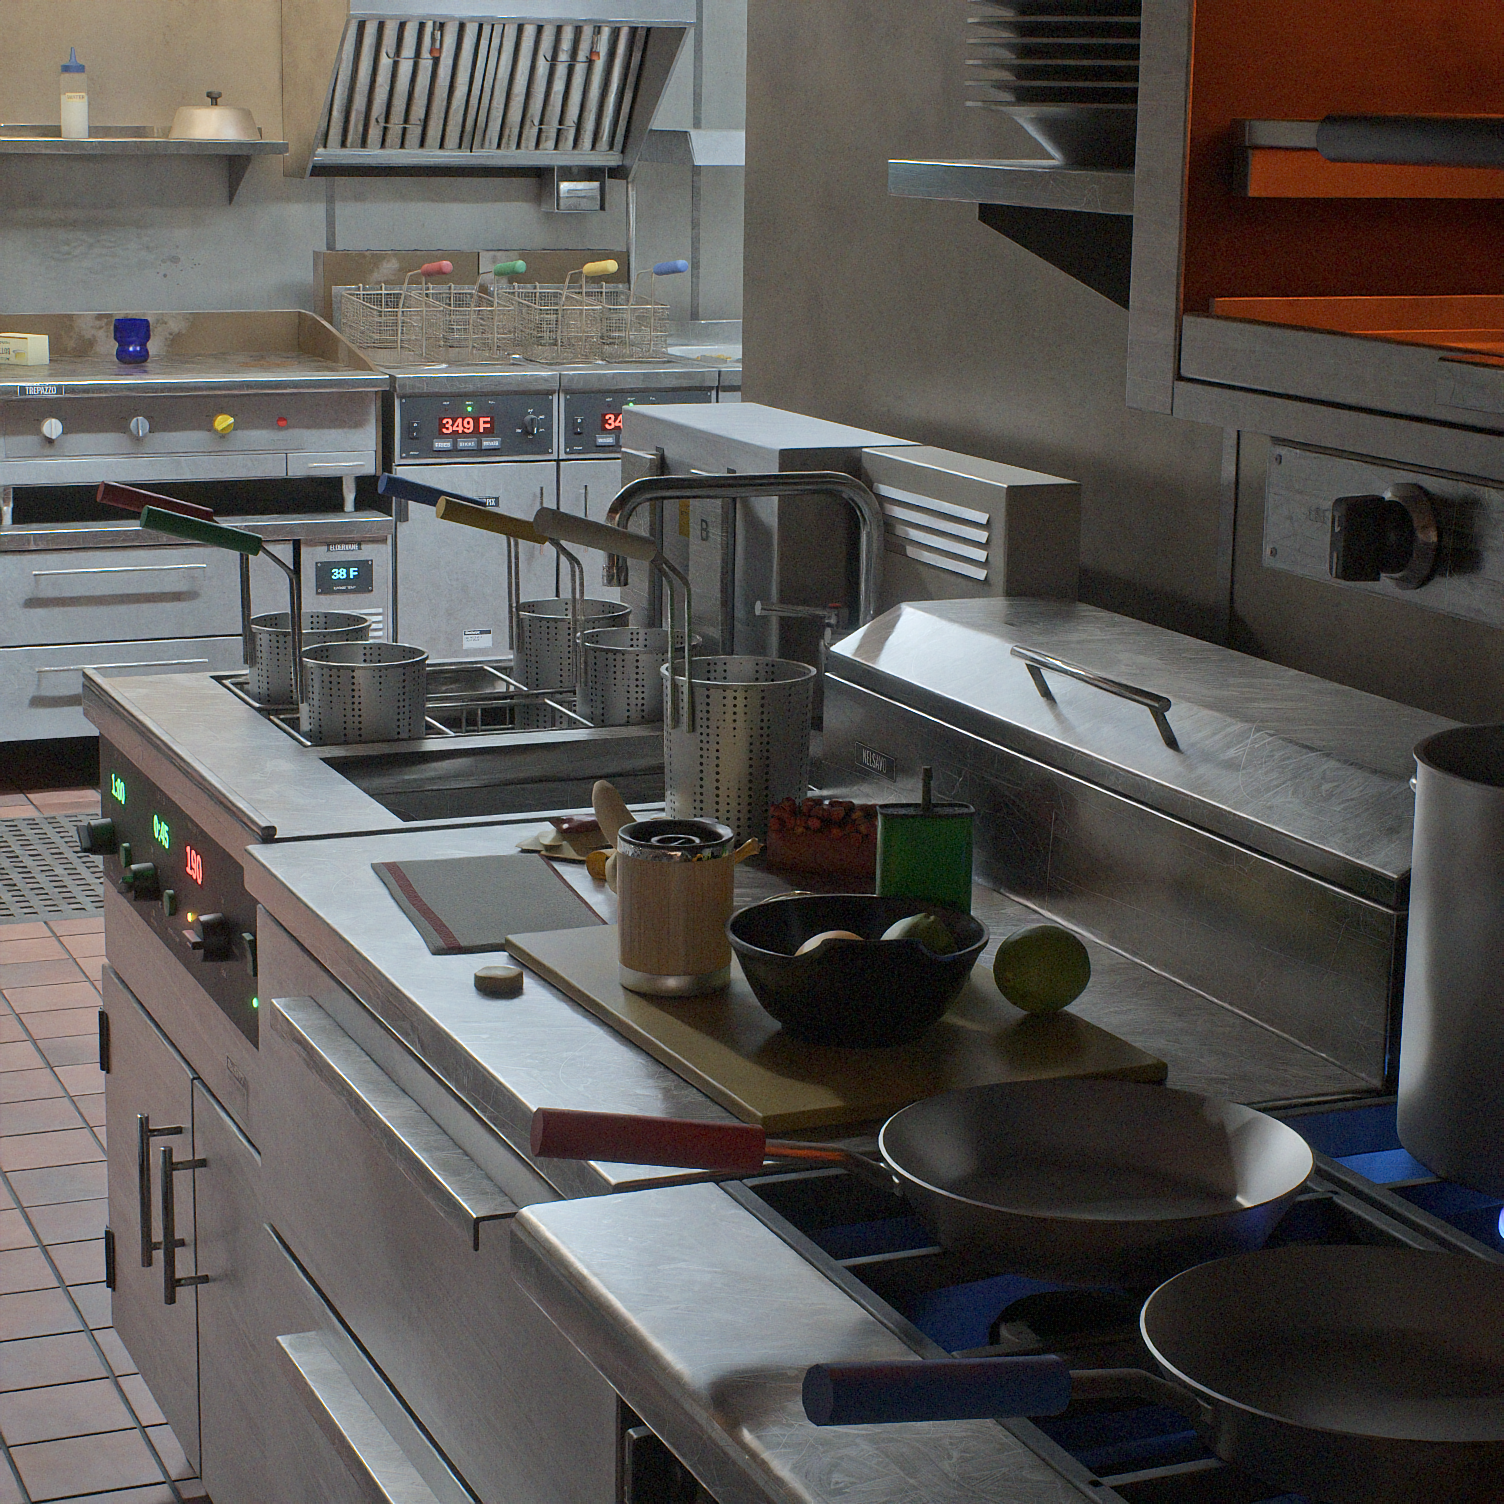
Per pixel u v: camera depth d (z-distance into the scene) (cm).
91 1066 503.0
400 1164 218.6
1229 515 283.4
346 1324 251.5
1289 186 179.7
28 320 739.4
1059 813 245.8
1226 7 178.3
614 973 225.3
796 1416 153.9
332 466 701.5
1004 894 255.5
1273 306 181.8
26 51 741.1
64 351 744.2
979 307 326.6
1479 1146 185.3
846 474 303.3
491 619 728.9
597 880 257.5
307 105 746.2
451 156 770.0
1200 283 181.2
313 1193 255.9
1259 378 173.4
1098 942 241.3
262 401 697.0
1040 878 249.5
